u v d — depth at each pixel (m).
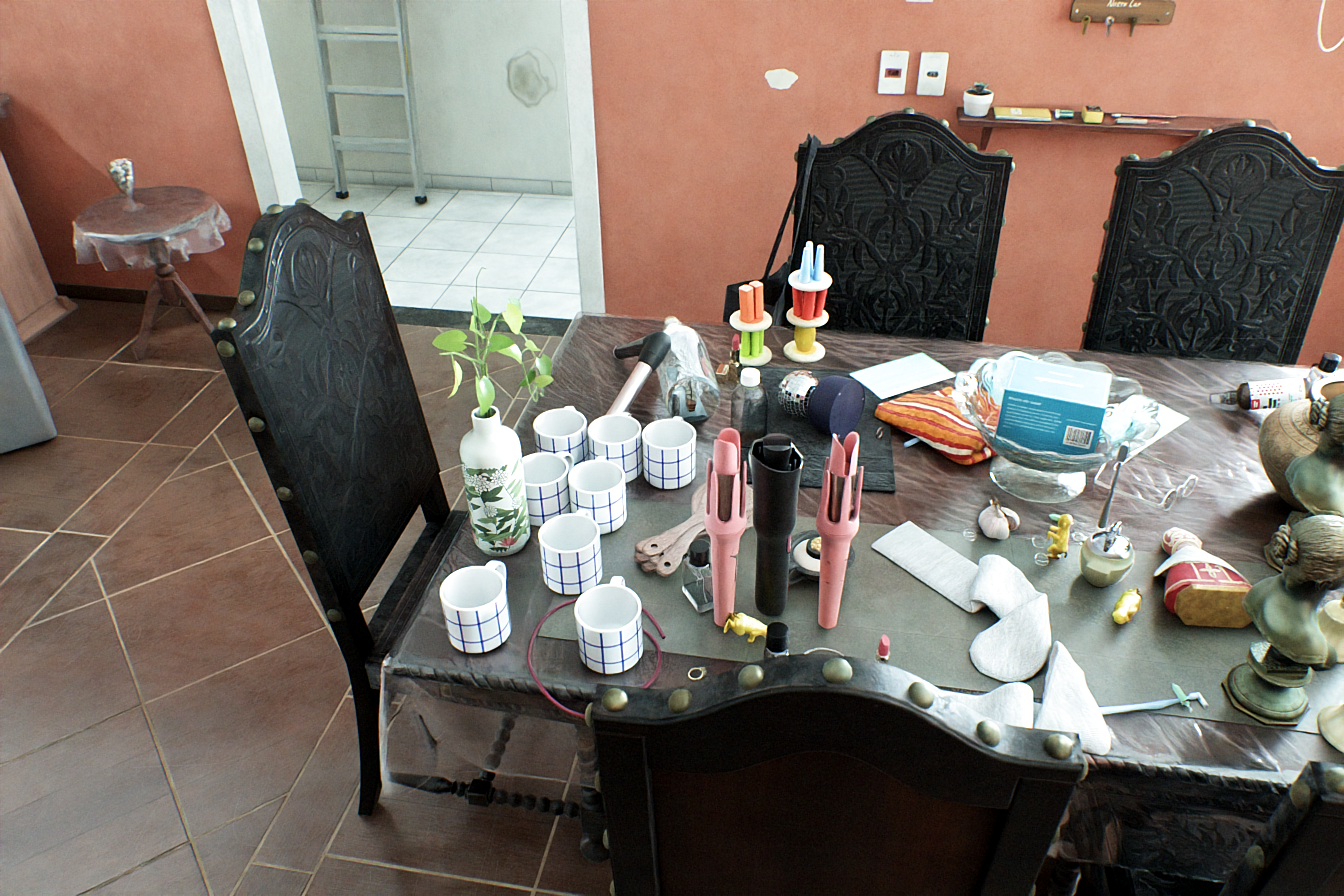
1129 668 1.344
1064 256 3.183
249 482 2.994
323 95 4.497
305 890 1.946
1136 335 2.238
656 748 0.960
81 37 3.351
